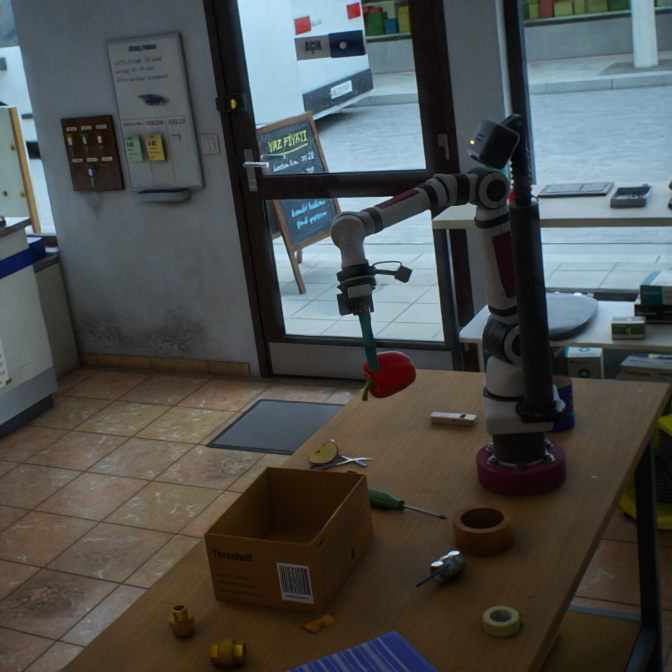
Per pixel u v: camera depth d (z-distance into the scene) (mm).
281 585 1880
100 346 5770
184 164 5144
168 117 5109
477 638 1732
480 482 2210
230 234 5151
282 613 1882
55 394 5500
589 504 2071
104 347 5758
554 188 4159
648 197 3821
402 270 1948
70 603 3609
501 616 1762
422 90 4476
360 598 1890
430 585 1895
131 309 5588
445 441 2422
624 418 2394
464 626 1768
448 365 4792
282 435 4619
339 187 4798
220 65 4901
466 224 3982
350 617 1840
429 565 1956
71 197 5563
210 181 5117
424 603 1846
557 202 4012
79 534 4058
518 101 4383
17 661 3333
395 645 1720
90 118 5330
